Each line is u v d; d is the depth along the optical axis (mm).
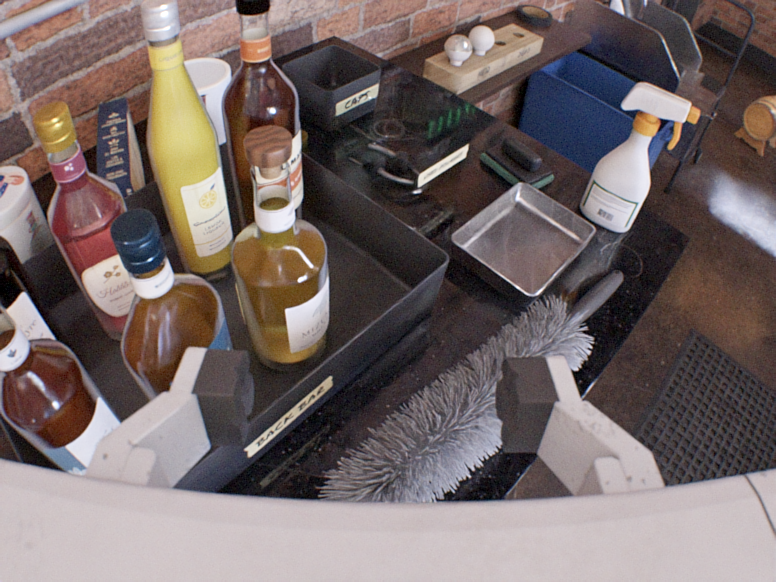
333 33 1072
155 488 83
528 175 783
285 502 83
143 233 334
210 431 119
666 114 600
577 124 1750
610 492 92
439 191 774
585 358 558
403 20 1209
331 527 78
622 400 1780
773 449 1647
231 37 889
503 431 126
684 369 1866
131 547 71
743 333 2002
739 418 1732
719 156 2845
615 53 1777
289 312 487
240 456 467
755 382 1837
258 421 449
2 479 77
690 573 69
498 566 73
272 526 78
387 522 80
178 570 69
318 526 78
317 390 501
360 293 644
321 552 74
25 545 68
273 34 957
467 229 692
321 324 538
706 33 4204
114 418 406
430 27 1302
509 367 124
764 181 2750
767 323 2046
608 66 1830
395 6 1157
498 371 497
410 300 552
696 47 1813
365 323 617
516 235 724
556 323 533
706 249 2307
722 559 70
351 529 78
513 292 639
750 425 1712
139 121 850
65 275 584
